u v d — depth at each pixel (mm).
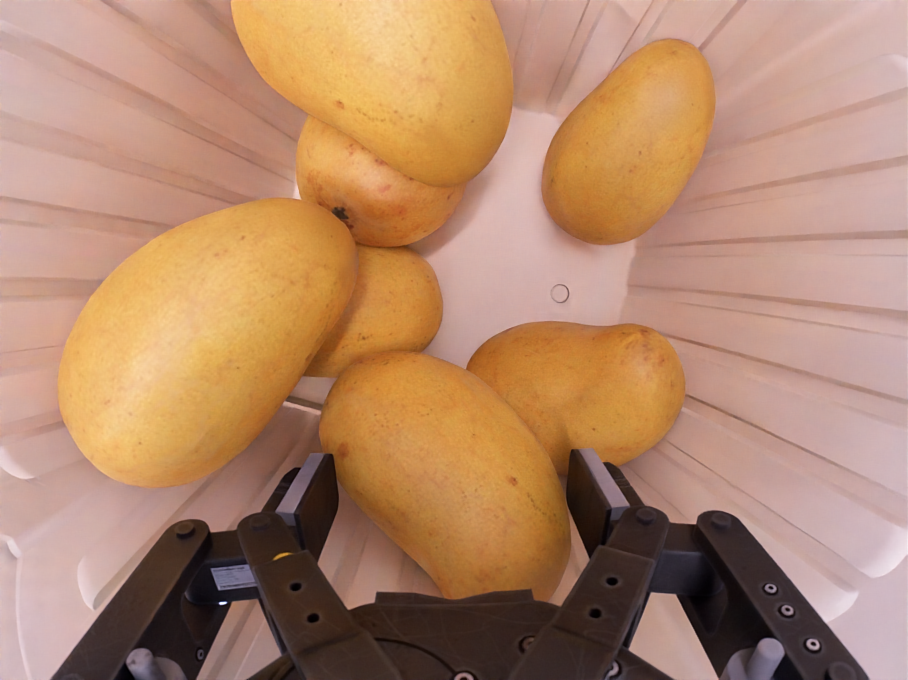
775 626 57
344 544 151
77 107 92
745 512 119
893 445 73
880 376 81
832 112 102
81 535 114
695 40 135
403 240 163
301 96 112
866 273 89
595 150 149
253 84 168
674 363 142
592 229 181
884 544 68
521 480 129
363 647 56
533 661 53
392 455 129
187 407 96
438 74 93
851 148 95
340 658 54
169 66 120
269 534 93
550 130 225
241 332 98
